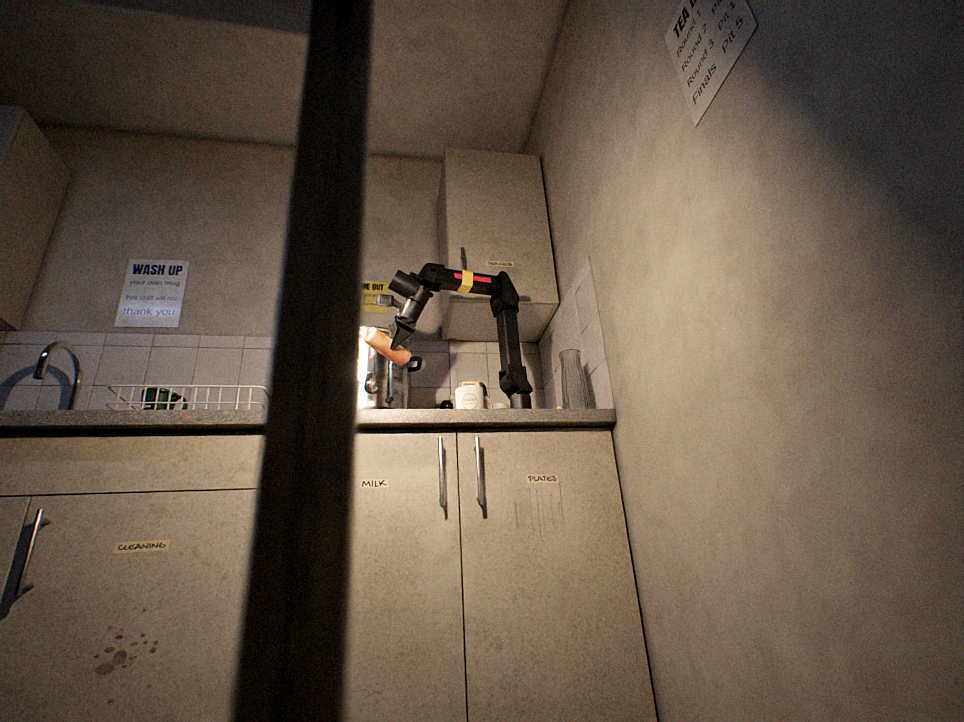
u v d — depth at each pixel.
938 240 0.604
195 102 2.178
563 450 1.429
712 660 1.012
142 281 2.013
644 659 1.250
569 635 1.242
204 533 1.188
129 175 2.195
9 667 1.030
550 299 1.940
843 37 0.736
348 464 0.240
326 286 0.283
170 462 1.235
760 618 0.883
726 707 0.968
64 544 1.130
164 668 1.075
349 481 0.238
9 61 1.970
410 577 1.229
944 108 0.599
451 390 2.042
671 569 1.163
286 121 2.292
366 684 1.127
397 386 1.718
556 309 2.004
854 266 0.713
